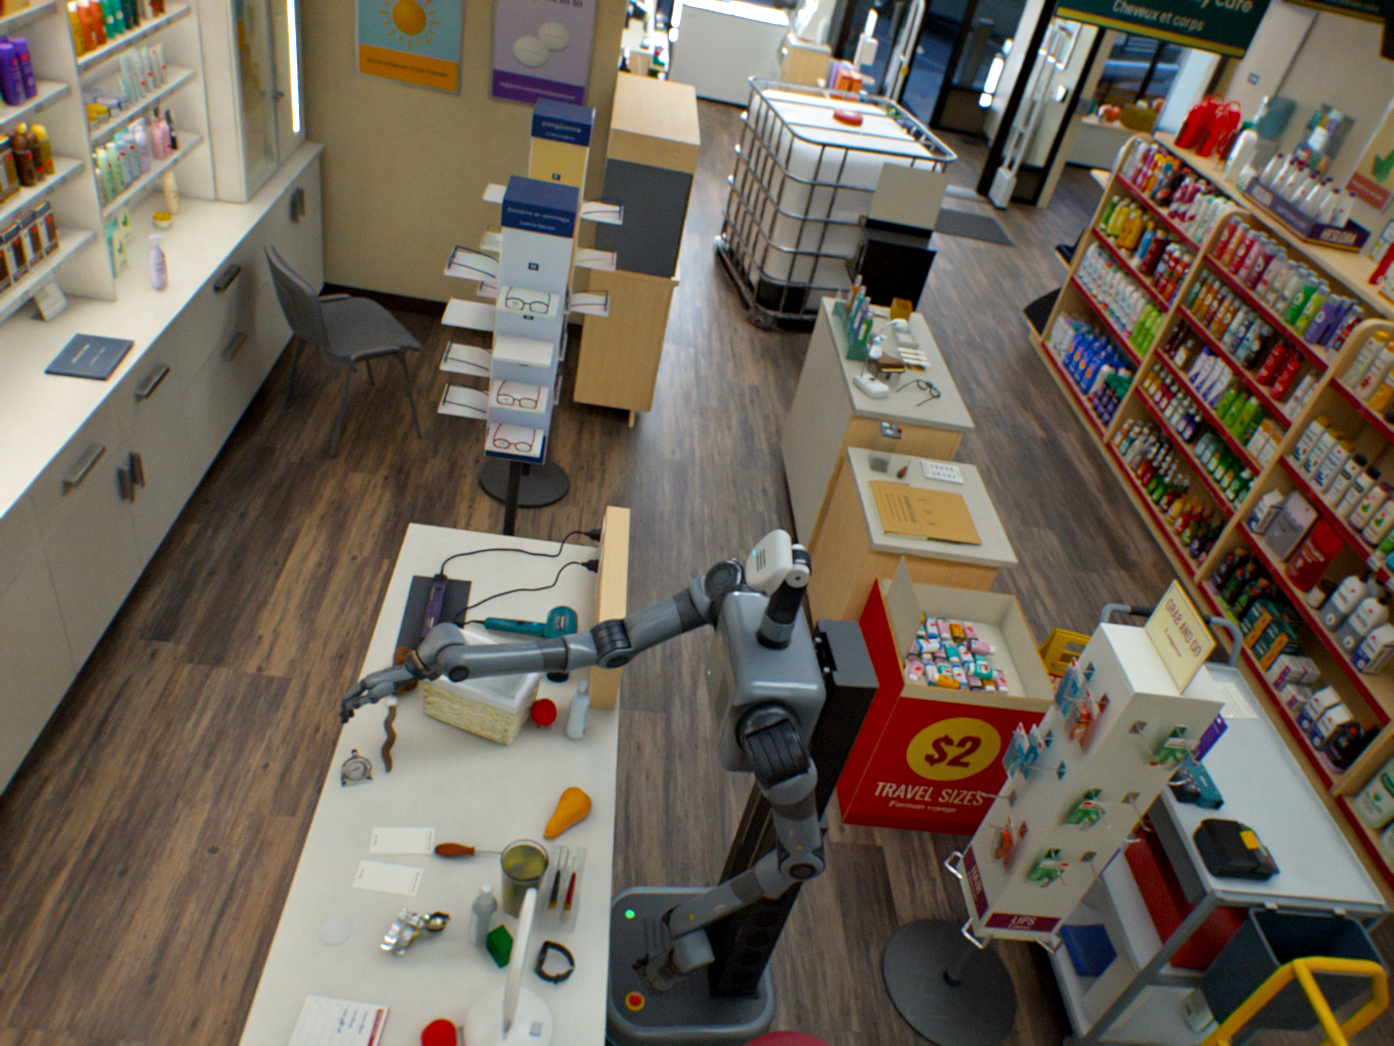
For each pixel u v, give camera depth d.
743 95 10.352
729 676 1.912
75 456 2.931
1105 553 5.045
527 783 2.152
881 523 3.478
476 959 1.826
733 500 4.771
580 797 2.071
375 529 4.102
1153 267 5.722
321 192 5.176
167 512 3.680
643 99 4.650
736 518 4.660
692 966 2.050
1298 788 2.655
